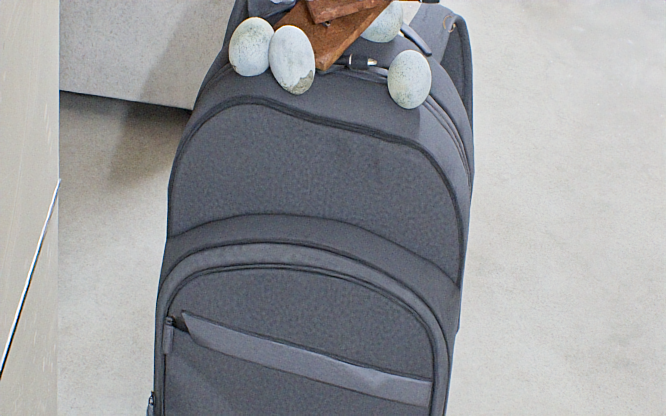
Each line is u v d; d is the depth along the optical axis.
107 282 1.858
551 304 1.936
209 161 1.340
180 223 1.372
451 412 1.752
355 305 1.314
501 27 2.508
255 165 1.330
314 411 1.376
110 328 1.791
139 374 1.735
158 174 2.051
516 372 1.822
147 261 1.900
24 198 1.090
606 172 2.199
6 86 0.991
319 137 1.313
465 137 1.400
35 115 1.105
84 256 1.892
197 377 1.391
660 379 1.846
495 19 2.527
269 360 1.352
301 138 1.316
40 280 1.188
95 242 1.917
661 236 2.088
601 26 2.557
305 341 1.341
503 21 2.525
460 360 1.827
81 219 1.951
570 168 2.195
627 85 2.409
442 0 2.556
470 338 1.862
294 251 1.311
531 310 1.921
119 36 2.074
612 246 2.054
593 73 2.425
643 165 2.227
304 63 1.295
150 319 1.813
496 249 2.015
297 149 1.320
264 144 1.322
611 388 1.821
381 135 1.309
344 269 1.307
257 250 1.317
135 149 2.091
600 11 2.600
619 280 1.995
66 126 2.114
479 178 2.144
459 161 1.354
